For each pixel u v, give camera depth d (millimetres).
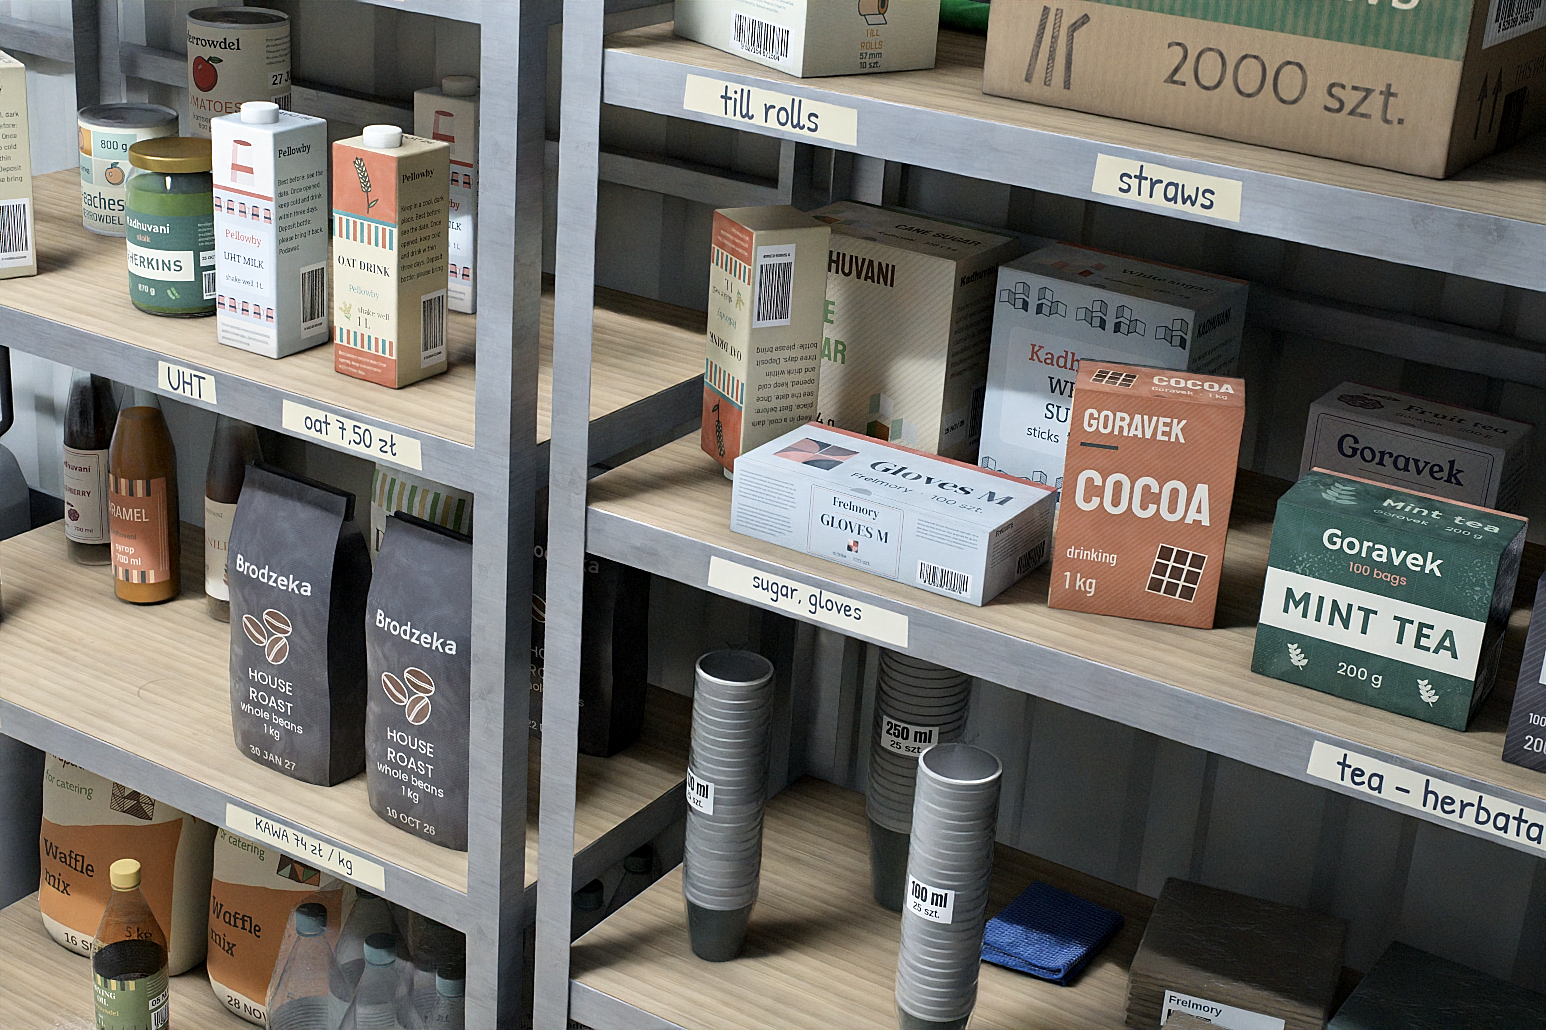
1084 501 1609
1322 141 1440
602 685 2187
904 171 2113
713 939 1960
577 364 1732
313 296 2007
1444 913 2024
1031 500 1677
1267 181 1399
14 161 2119
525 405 1798
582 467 1759
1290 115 1447
